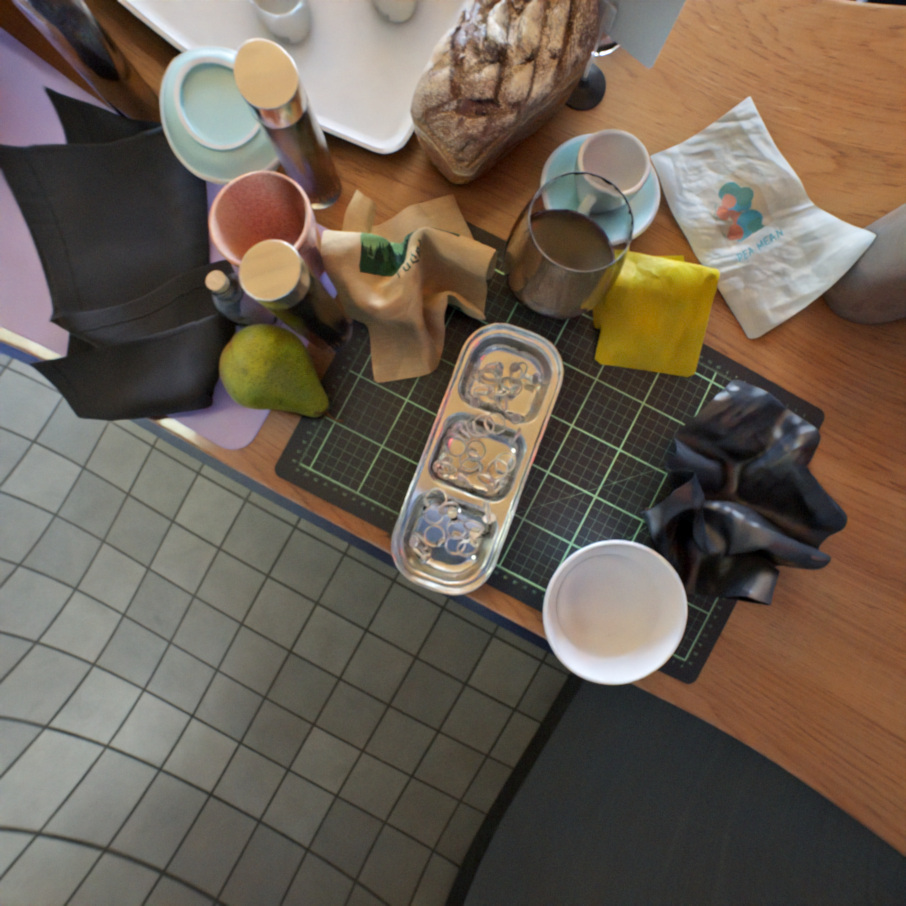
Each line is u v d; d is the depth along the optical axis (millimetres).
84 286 462
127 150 462
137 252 462
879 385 469
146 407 447
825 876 577
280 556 1356
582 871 872
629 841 798
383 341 459
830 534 430
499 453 463
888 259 410
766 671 459
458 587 442
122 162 465
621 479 463
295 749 1339
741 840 644
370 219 420
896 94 477
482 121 388
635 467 463
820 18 479
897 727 459
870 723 458
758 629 461
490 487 457
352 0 476
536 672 1346
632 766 875
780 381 469
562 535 461
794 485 422
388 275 429
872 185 475
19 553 1356
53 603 1352
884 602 462
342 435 464
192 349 442
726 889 649
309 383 426
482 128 391
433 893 1327
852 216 474
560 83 403
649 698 943
